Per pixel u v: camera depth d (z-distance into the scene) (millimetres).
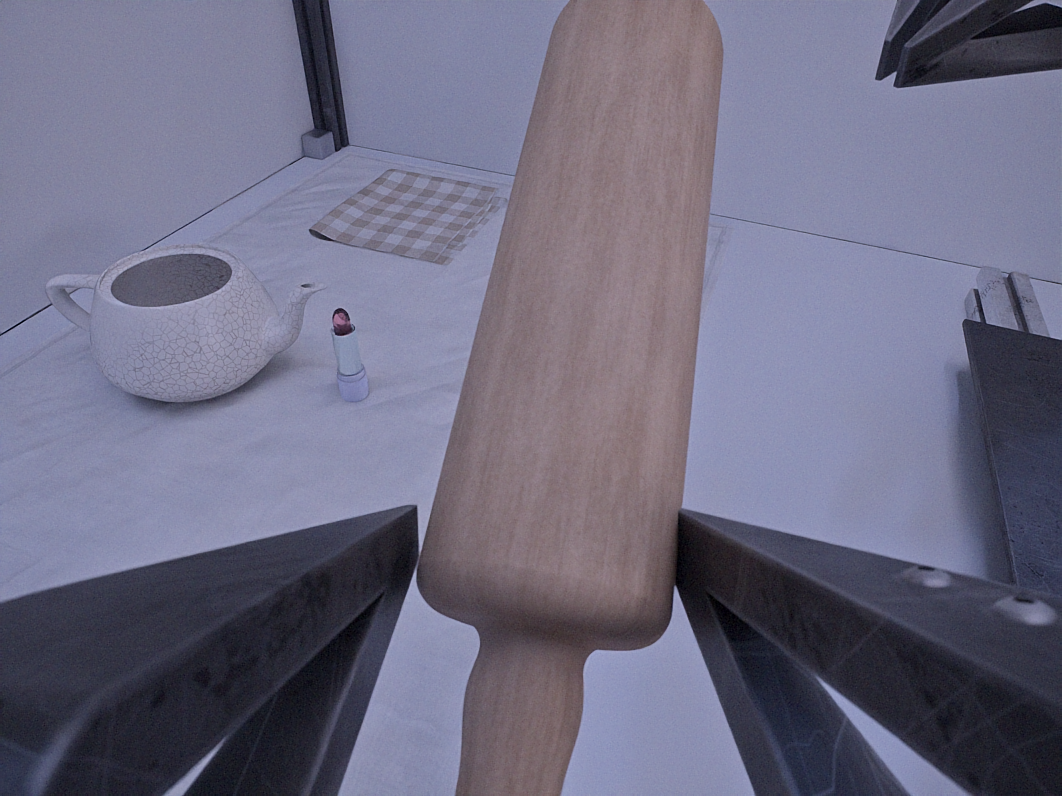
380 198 744
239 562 68
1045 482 400
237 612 54
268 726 76
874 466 470
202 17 645
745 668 84
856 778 73
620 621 93
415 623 365
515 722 93
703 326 591
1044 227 650
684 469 111
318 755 73
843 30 610
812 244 716
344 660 84
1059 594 340
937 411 517
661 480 102
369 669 89
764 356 562
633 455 100
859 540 420
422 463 454
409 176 776
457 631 362
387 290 614
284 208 730
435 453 461
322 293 606
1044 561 356
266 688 59
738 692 84
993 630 51
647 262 113
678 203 121
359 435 472
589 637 97
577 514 93
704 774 313
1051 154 611
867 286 655
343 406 494
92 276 474
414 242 676
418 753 314
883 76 164
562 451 97
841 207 707
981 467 473
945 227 683
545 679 96
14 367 512
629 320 107
